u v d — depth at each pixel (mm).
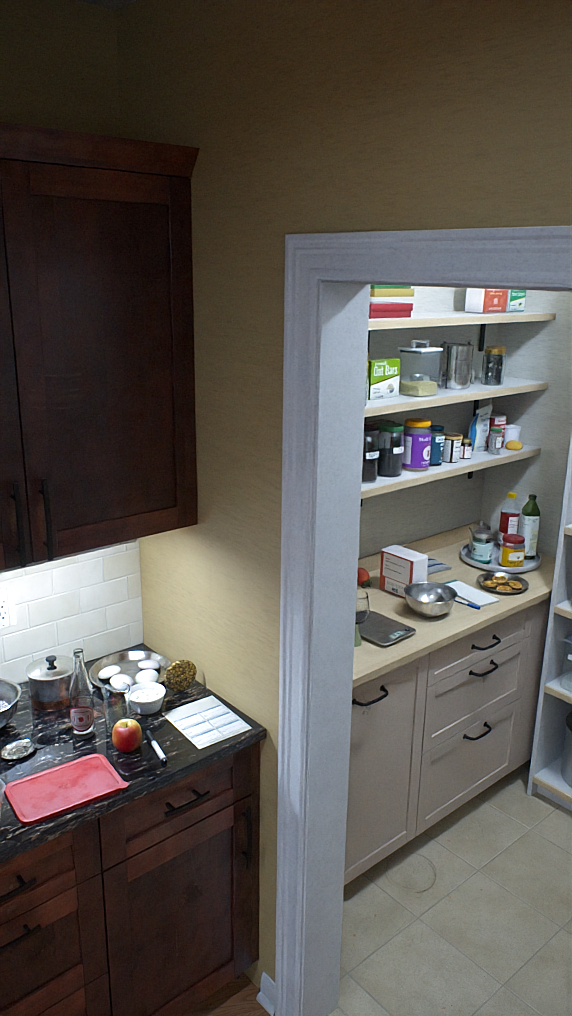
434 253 1361
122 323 1849
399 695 2569
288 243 1625
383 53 1383
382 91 1400
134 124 2015
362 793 2560
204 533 2114
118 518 1962
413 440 2850
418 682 2611
